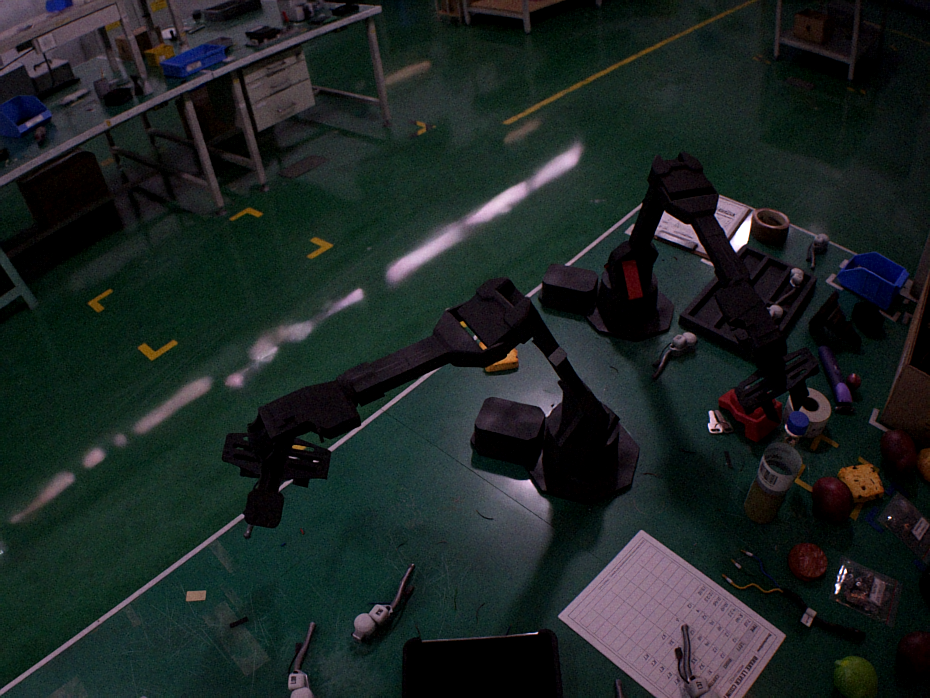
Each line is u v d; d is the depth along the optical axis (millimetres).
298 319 2939
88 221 4139
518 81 4391
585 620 949
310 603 1086
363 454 1281
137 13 5724
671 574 960
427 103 4352
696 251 1479
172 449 2555
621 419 1196
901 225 2537
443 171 3613
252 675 1016
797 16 3891
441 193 3446
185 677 1035
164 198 4105
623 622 930
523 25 5360
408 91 4575
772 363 897
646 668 870
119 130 5290
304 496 1242
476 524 1119
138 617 1132
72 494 2503
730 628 869
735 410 1102
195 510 2326
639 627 917
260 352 2838
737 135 3381
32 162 2920
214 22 4148
